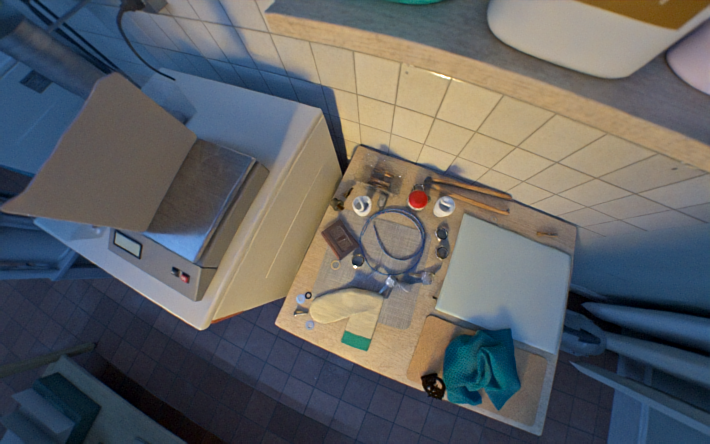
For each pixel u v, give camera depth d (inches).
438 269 21.92
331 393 48.24
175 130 11.86
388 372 19.50
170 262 12.20
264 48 16.93
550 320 20.03
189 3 14.82
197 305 13.02
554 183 18.82
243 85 23.46
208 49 19.34
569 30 4.63
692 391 34.72
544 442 43.94
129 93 8.99
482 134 17.28
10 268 32.20
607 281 36.93
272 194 15.40
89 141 8.08
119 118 8.91
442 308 20.69
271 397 48.05
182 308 12.96
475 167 21.96
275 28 6.96
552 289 20.88
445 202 19.83
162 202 12.27
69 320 53.12
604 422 44.54
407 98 16.86
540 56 5.47
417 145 22.58
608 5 3.92
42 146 27.10
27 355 50.35
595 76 5.46
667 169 12.42
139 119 9.77
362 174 25.40
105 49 26.20
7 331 52.18
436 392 16.41
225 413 46.93
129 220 10.63
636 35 4.16
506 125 15.28
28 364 38.39
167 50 21.71
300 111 17.24
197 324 12.68
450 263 21.99
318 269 22.40
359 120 22.36
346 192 24.30
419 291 21.61
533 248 22.26
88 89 17.11
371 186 24.55
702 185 12.21
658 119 5.02
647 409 39.59
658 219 16.84
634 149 12.31
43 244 35.29
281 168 15.72
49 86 25.64
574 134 13.38
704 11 3.48
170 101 18.13
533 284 21.15
